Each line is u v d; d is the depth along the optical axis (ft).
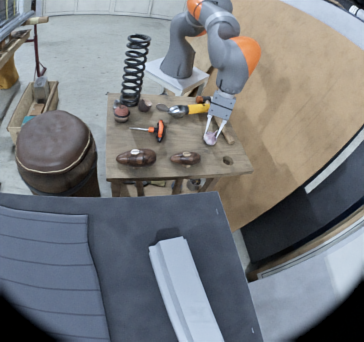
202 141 2.816
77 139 2.568
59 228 0.941
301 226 3.148
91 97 6.763
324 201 2.818
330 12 2.619
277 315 2.437
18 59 7.614
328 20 2.721
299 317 2.044
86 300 0.721
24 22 4.881
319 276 2.146
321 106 2.941
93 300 0.733
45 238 0.881
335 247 2.116
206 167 2.521
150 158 2.202
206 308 0.743
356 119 2.303
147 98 3.192
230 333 0.723
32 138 2.385
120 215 1.132
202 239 1.138
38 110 5.181
